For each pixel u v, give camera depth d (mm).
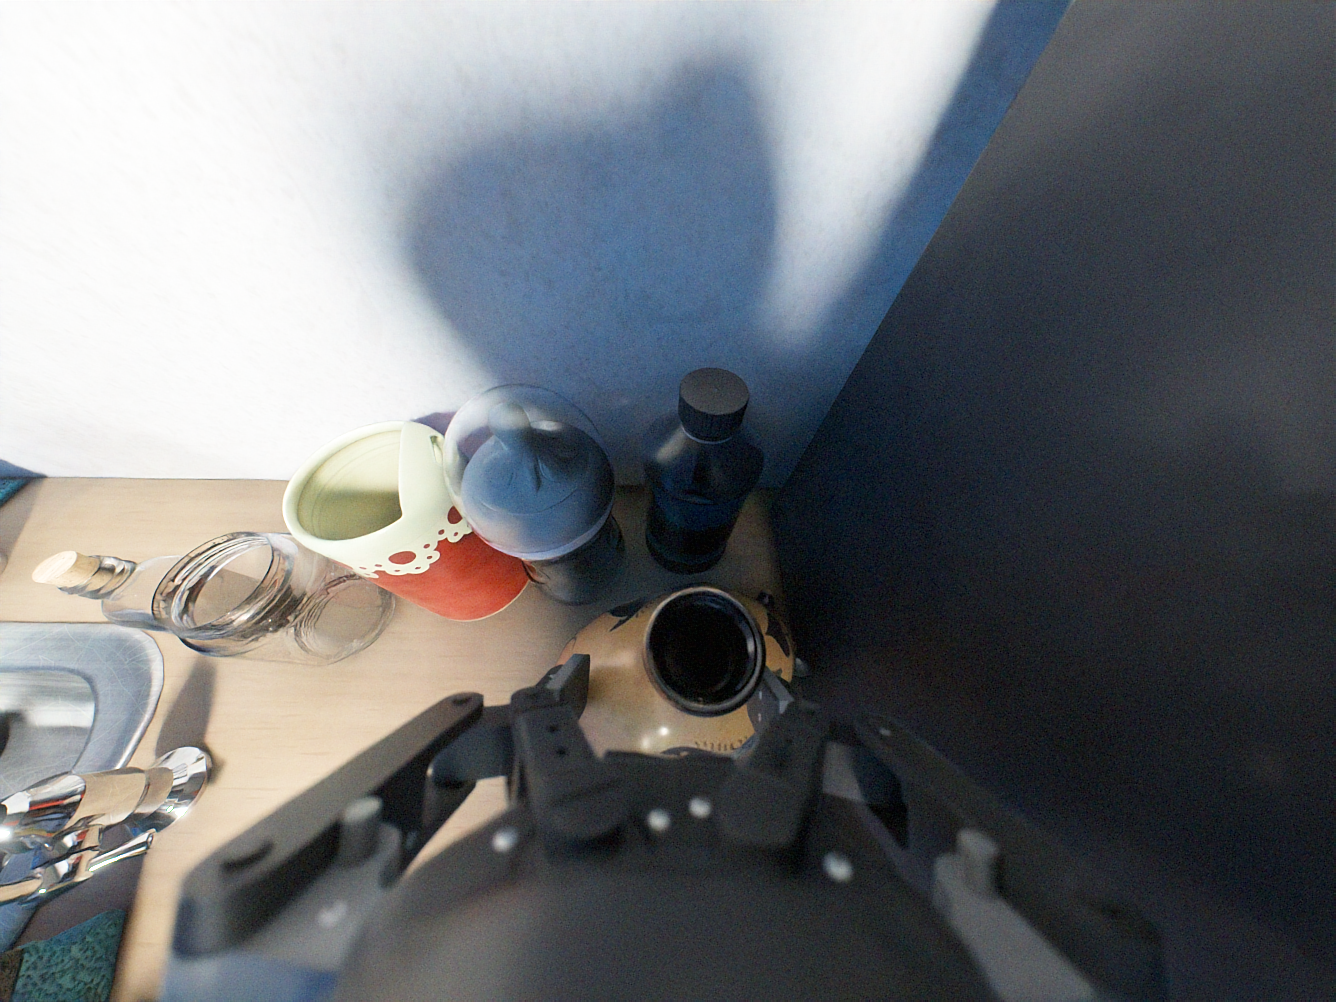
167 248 137
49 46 92
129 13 88
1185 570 57
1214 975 52
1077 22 72
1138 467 63
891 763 79
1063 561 75
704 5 90
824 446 189
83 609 223
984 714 93
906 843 76
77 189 119
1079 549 72
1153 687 60
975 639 96
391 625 229
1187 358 57
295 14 90
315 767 187
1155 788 60
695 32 94
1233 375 52
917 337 120
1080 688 71
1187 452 57
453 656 222
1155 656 60
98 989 139
